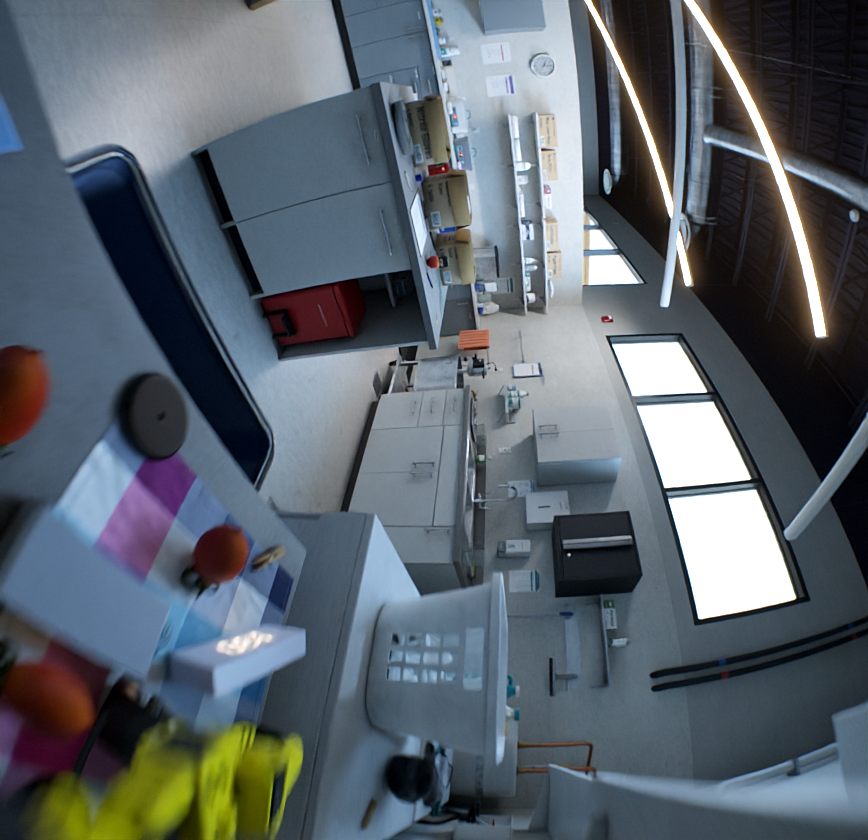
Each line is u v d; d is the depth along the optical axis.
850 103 1.940
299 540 0.771
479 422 3.941
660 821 0.137
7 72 0.116
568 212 4.368
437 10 2.789
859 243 2.591
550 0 2.623
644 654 2.141
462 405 3.256
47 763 0.140
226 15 1.273
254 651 0.363
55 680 0.151
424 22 2.603
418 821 1.071
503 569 2.806
